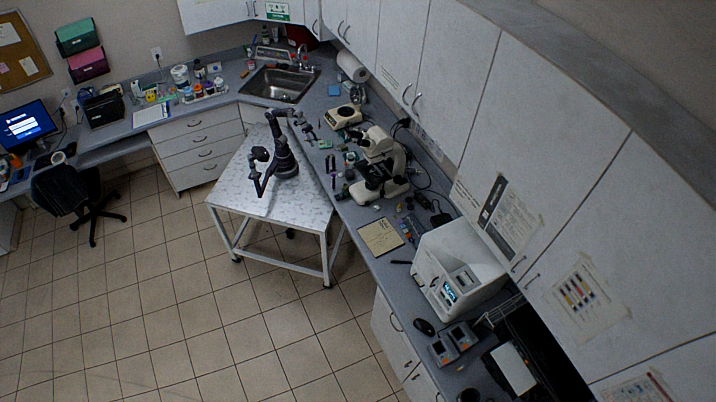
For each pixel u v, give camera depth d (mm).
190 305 2484
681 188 568
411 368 1759
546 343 1176
